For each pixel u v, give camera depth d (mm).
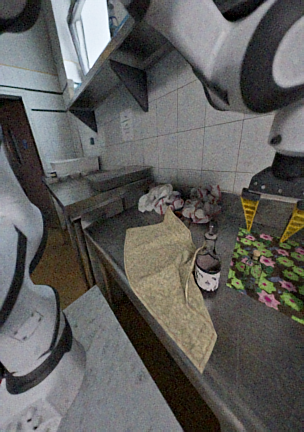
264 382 245
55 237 2800
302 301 348
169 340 319
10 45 2044
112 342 414
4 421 261
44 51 2304
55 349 285
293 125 196
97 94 1355
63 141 2729
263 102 166
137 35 701
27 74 2215
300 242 525
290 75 146
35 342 252
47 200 2934
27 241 239
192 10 202
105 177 941
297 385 238
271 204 612
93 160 1915
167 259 522
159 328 344
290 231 283
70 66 2163
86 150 2353
